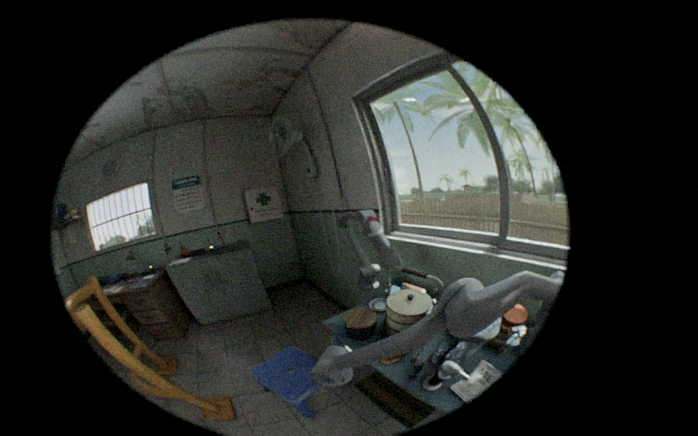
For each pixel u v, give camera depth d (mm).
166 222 1387
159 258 1381
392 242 794
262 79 863
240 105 1261
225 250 1490
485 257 374
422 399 130
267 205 1732
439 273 572
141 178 1143
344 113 739
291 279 2160
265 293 1573
